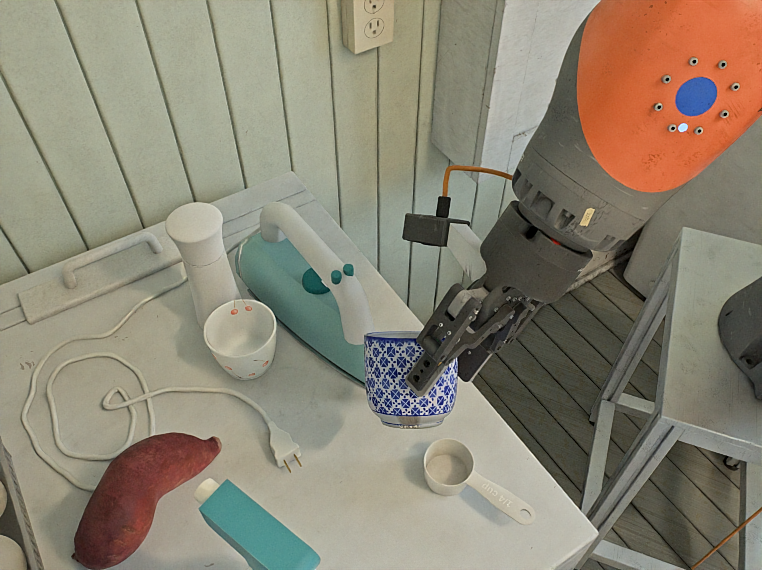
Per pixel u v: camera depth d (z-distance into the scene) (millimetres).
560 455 1718
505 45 997
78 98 843
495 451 737
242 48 925
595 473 1538
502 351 1927
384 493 705
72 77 822
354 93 1093
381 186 1288
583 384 1858
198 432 750
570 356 1919
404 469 723
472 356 588
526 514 691
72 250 990
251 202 999
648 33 391
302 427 755
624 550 1425
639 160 420
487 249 502
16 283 892
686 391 1014
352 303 718
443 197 560
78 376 798
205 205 737
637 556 1417
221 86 946
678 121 403
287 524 683
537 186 458
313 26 965
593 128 425
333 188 1216
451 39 1083
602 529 1322
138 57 851
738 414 989
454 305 479
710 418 985
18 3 736
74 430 751
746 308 1040
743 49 380
